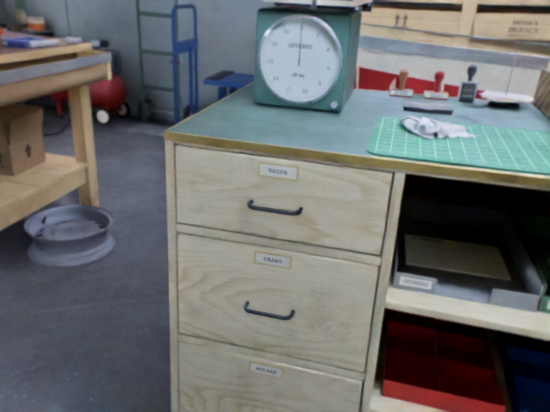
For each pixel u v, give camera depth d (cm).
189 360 115.2
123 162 349.1
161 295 205.3
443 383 117.4
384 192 90.0
